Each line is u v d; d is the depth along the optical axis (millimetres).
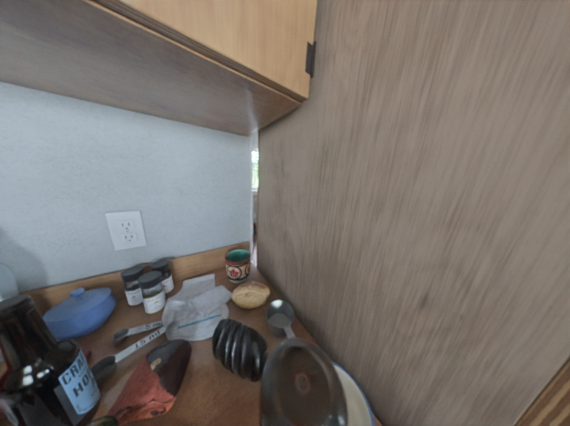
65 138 305
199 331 327
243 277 484
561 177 106
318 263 320
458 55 138
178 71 208
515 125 118
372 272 225
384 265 210
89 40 165
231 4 171
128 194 380
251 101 280
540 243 115
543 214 113
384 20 182
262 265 581
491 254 134
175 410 219
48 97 283
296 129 336
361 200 228
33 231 309
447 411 169
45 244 322
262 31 196
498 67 122
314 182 306
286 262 430
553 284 112
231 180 527
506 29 117
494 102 125
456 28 138
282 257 446
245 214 593
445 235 157
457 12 136
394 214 193
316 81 276
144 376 218
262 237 555
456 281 153
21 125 274
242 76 212
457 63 139
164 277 414
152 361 236
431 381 179
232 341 268
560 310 111
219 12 166
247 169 553
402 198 185
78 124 310
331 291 297
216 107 310
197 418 213
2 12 139
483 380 145
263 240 550
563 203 106
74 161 318
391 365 215
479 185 136
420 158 167
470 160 138
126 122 349
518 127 117
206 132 448
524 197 118
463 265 148
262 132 472
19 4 132
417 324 185
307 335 334
